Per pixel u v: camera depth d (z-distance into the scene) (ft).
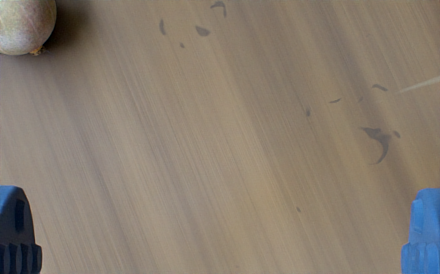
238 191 0.866
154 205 0.865
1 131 0.883
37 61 0.896
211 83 0.888
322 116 0.879
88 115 0.884
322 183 0.866
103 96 0.887
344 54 0.891
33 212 0.866
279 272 0.850
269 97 0.884
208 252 0.855
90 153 0.876
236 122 0.880
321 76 0.887
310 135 0.875
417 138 0.873
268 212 0.862
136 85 0.889
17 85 0.892
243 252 0.855
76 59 0.896
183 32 0.899
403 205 0.860
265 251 0.854
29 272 0.323
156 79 0.890
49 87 0.890
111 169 0.873
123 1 0.907
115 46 0.897
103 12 0.905
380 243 0.853
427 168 0.867
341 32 0.895
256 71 0.889
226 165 0.871
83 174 0.873
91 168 0.874
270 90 0.885
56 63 0.895
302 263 0.851
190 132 0.879
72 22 0.903
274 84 0.886
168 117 0.882
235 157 0.873
